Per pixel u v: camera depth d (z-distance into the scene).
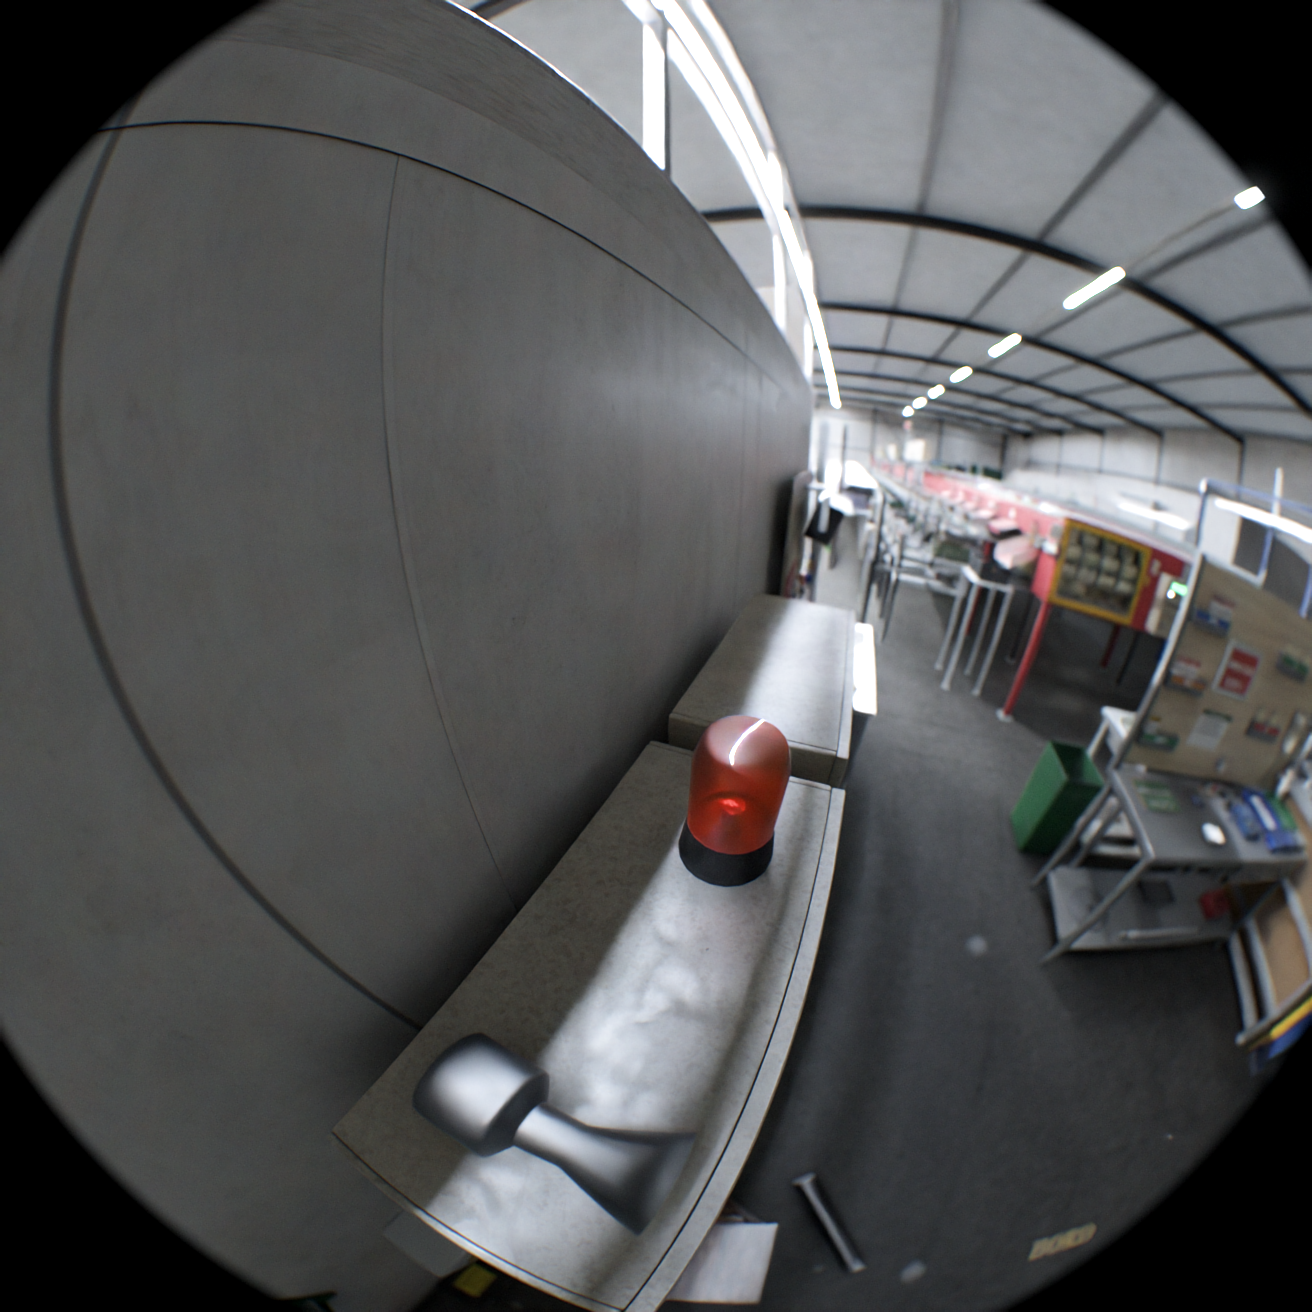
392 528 0.241
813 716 0.630
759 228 4.719
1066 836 1.779
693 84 0.389
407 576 0.261
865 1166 0.598
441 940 0.332
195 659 0.136
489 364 0.272
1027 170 1.276
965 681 3.560
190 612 0.130
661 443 0.576
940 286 5.260
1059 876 1.388
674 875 0.392
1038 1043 0.790
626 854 0.416
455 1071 0.147
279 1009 0.158
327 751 0.220
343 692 0.229
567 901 0.362
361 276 0.153
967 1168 0.420
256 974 0.150
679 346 0.558
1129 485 5.530
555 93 0.168
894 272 5.311
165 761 0.119
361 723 0.244
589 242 0.314
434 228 0.176
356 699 0.239
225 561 0.144
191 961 0.108
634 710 0.679
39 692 0.051
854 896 1.776
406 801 0.288
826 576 6.417
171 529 0.112
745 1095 0.194
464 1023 0.239
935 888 1.725
